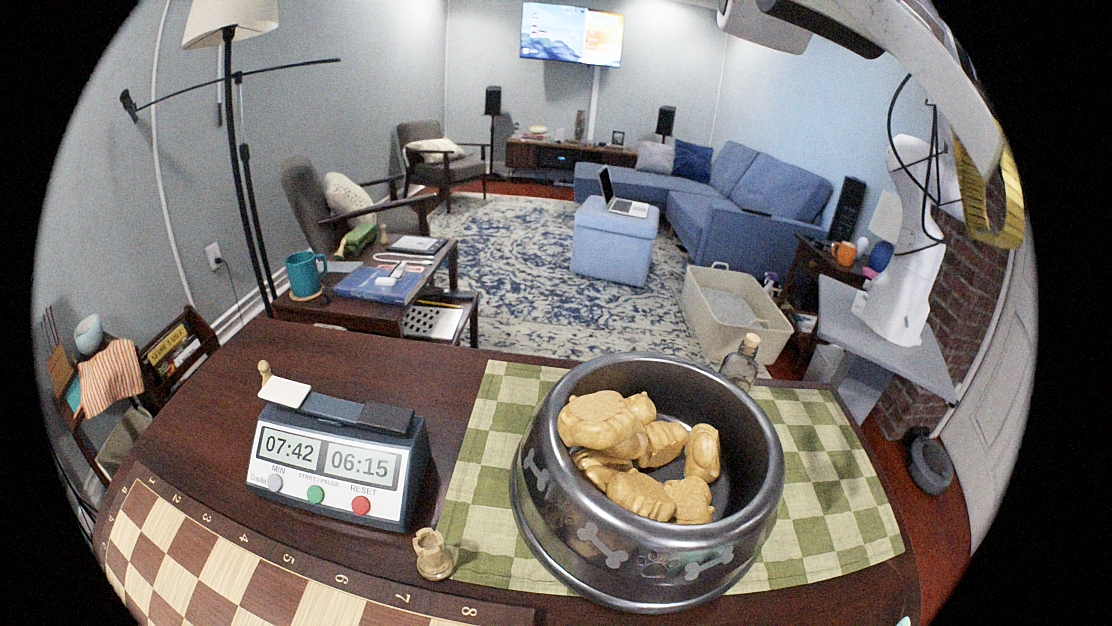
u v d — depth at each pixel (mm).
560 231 2995
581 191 3084
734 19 181
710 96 3861
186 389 348
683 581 199
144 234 995
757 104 2914
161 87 852
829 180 1955
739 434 305
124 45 456
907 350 532
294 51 1624
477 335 1344
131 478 209
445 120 4348
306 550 234
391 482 263
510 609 206
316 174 1507
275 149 1728
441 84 4014
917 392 1105
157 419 299
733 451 310
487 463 329
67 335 587
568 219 3266
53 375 425
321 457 268
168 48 781
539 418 286
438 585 231
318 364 419
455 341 1041
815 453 341
